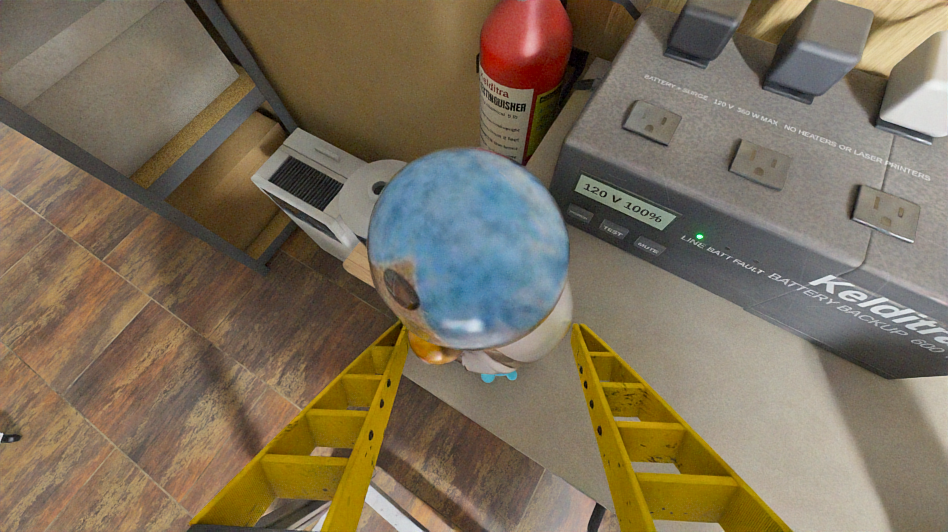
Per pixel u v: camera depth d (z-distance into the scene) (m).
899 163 0.234
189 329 1.260
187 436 1.130
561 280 0.069
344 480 0.087
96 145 0.772
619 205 0.277
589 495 0.265
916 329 0.226
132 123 0.808
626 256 0.333
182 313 1.283
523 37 0.367
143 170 0.859
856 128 0.245
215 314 1.276
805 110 0.253
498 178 0.061
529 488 1.039
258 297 1.294
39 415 1.173
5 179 1.543
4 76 0.615
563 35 0.377
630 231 0.298
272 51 0.862
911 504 0.254
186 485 1.079
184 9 0.792
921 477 0.260
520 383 0.295
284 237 1.316
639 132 0.248
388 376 0.121
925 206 0.222
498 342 0.070
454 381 0.298
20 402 1.191
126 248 1.392
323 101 0.936
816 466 0.265
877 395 0.281
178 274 1.341
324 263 1.333
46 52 0.643
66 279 1.353
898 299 0.215
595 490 0.265
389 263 0.063
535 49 0.372
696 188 0.233
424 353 0.116
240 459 1.099
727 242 0.250
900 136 0.241
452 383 0.298
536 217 0.062
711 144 0.246
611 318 0.312
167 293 1.314
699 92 0.263
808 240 0.218
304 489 0.097
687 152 0.244
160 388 1.189
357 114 0.896
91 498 1.077
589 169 0.263
